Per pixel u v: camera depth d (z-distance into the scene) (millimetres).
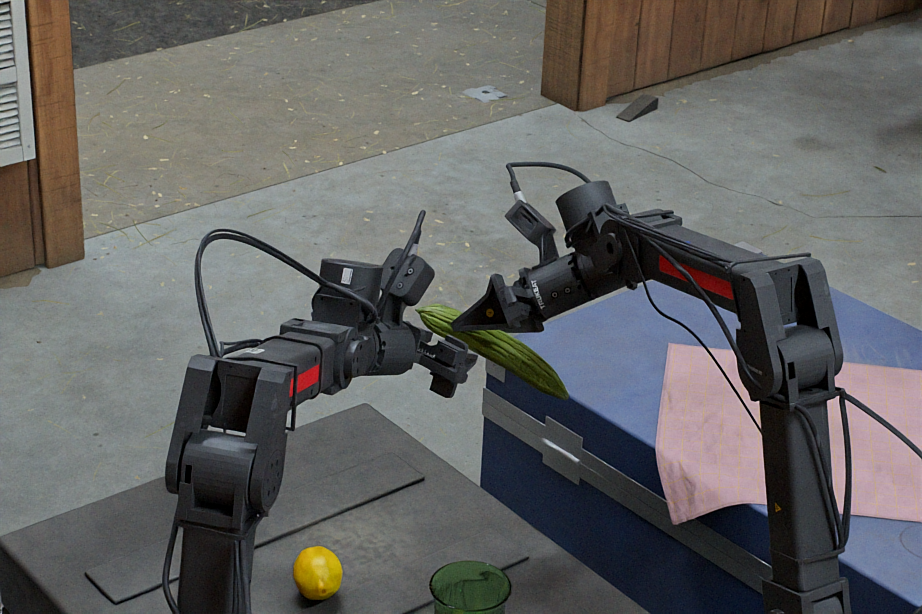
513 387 2516
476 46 5288
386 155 4588
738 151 4717
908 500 2247
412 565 2111
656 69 5044
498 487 2609
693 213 4380
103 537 2139
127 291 3907
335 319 1805
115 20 5331
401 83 5012
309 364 1654
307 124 4735
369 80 5020
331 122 4754
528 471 2545
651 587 2415
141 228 4169
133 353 3682
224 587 1541
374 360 1850
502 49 5277
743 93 5069
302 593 2028
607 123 4836
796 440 1746
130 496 2213
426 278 1875
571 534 2513
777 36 5335
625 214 1908
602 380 2467
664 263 1863
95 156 4499
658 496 2350
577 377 2471
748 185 4536
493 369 2536
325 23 5394
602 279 1981
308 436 2348
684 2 5010
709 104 4987
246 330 3785
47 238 3937
